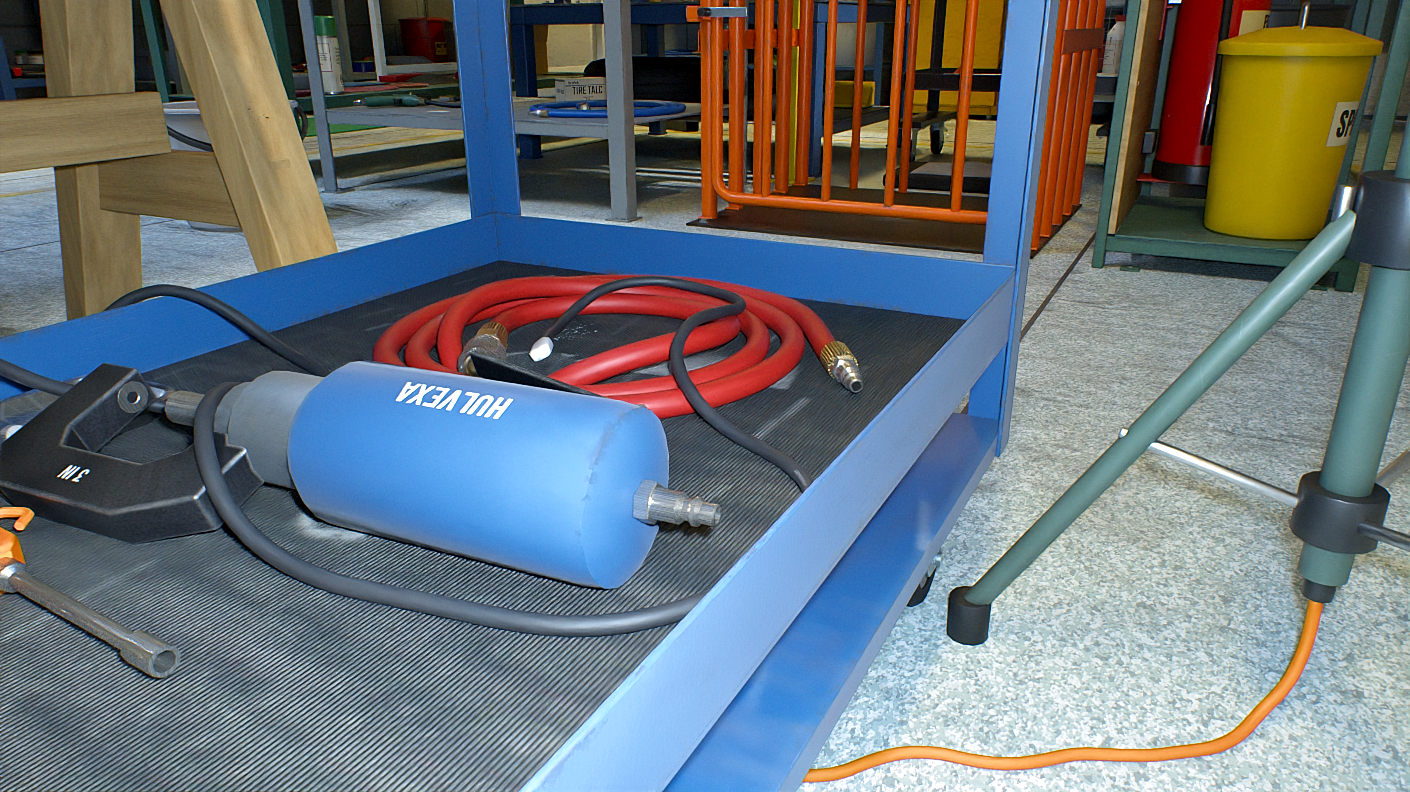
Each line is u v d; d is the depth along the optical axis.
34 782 0.262
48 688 0.299
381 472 0.348
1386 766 0.543
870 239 1.849
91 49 1.003
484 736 0.278
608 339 0.628
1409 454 0.557
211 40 0.893
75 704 0.292
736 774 0.361
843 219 2.040
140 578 0.358
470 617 0.326
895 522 0.543
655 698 0.250
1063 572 0.736
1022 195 0.628
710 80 1.948
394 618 0.333
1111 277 1.588
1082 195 2.344
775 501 0.413
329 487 0.360
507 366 0.409
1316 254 0.490
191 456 0.388
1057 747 0.558
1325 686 0.608
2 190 2.505
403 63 5.339
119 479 0.383
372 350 0.609
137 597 0.346
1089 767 0.543
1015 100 0.611
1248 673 0.621
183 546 0.380
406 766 0.266
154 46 2.574
